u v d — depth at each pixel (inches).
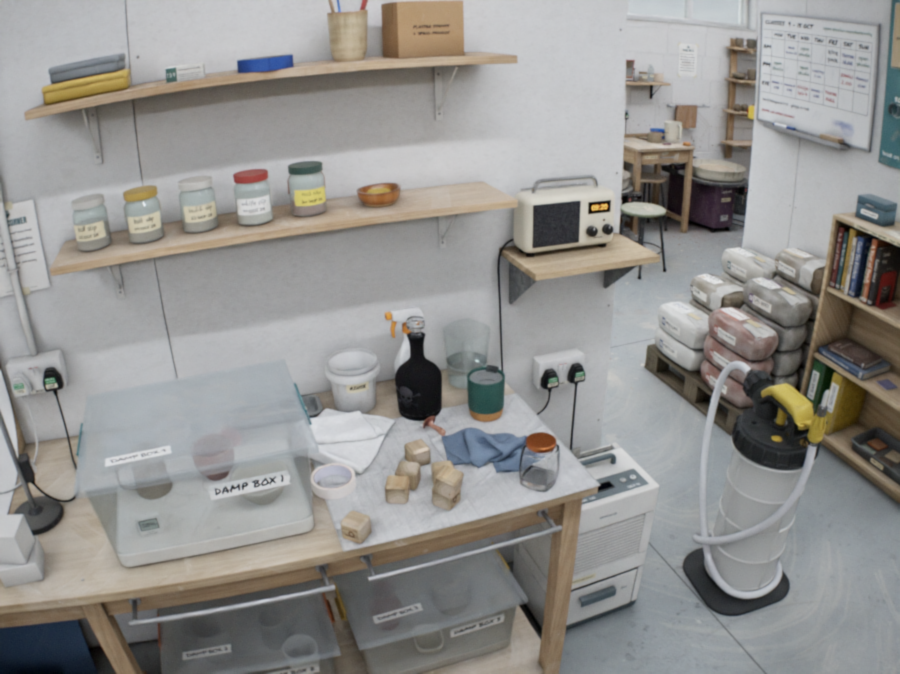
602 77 66.54
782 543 76.18
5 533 41.91
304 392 69.34
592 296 76.74
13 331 56.23
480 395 62.50
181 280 60.53
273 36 54.78
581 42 64.26
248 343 65.22
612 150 70.27
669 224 228.61
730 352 111.78
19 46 46.96
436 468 54.79
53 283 56.14
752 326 109.20
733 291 122.99
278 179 60.07
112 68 45.83
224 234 53.39
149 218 51.60
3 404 57.24
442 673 66.51
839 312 106.31
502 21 60.89
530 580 78.45
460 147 64.67
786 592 79.09
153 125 54.24
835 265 100.15
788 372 111.19
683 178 224.39
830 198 109.20
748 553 76.07
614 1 63.53
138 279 59.02
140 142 54.40
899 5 83.52
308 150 59.95
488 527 54.52
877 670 65.14
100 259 49.65
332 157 60.96
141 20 50.19
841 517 91.56
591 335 78.87
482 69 62.23
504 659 67.99
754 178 127.53
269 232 53.74
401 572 49.79
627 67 208.82
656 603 80.98
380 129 61.40
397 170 63.52
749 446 71.98
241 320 64.07
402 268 67.65
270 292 64.00
